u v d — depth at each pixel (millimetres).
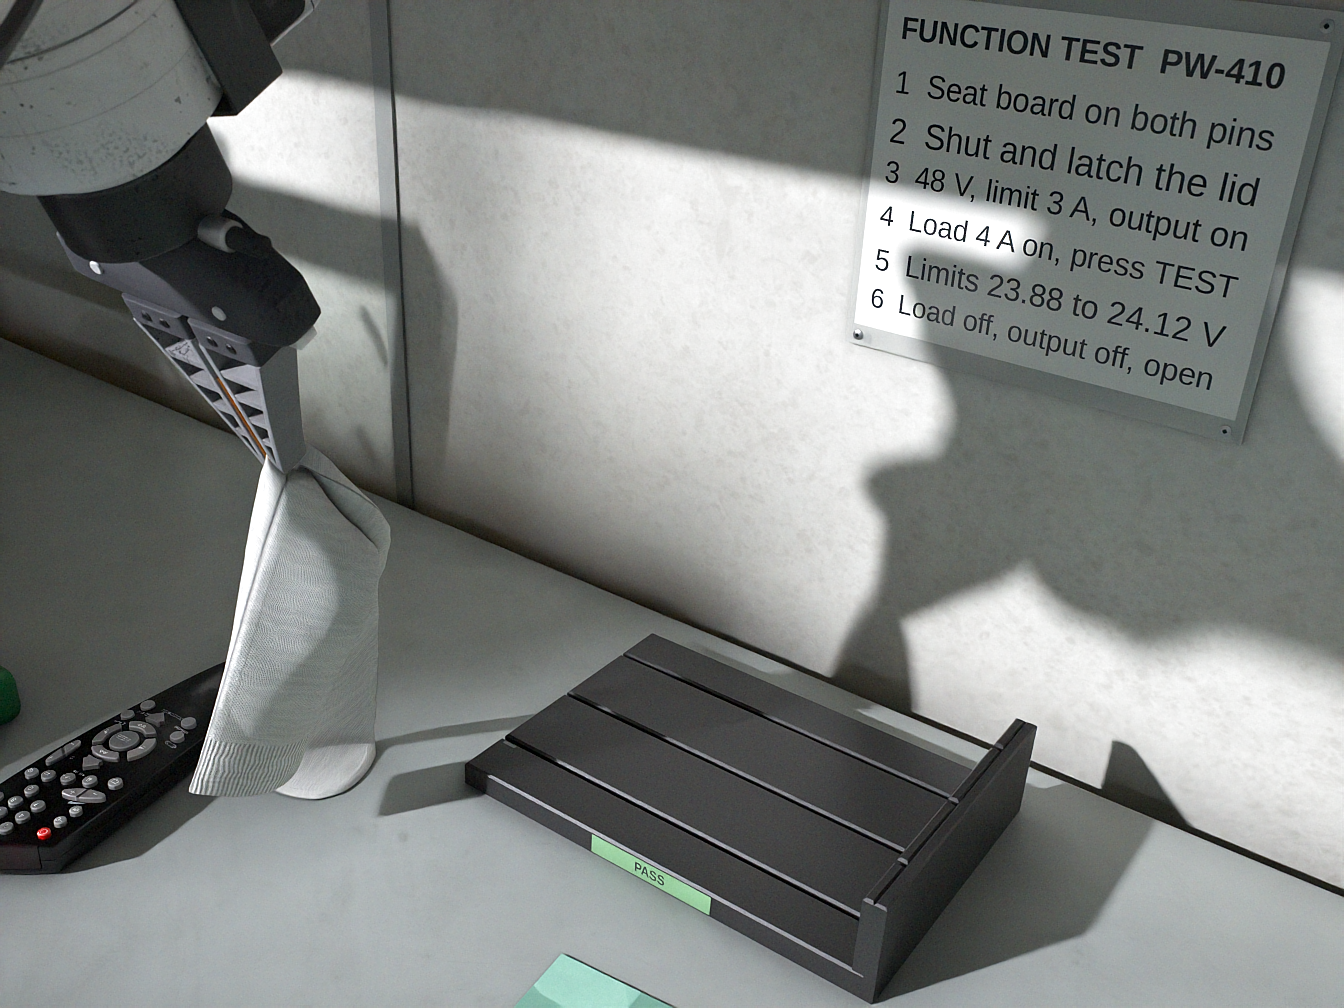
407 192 881
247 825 653
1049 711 728
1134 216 601
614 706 733
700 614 859
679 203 754
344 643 602
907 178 661
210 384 533
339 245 941
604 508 877
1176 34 564
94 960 572
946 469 713
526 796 663
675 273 774
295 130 925
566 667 789
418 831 655
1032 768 721
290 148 935
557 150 793
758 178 718
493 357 888
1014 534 702
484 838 653
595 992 567
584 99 768
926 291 677
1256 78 551
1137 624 678
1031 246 635
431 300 905
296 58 899
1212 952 604
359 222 920
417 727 731
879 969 561
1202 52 560
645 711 730
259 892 613
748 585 826
